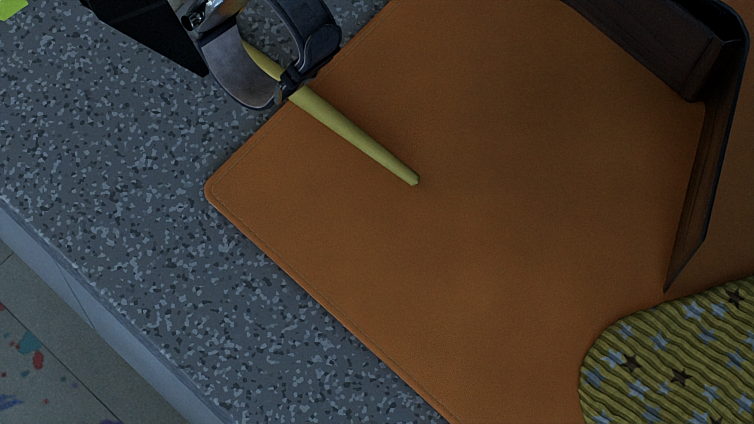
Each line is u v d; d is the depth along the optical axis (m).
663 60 0.769
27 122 0.801
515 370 0.746
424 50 0.808
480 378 0.745
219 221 0.780
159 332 0.760
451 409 0.740
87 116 0.801
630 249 0.767
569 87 0.799
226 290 0.767
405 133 0.791
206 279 0.769
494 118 0.794
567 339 0.751
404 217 0.775
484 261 0.766
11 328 1.667
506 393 0.742
